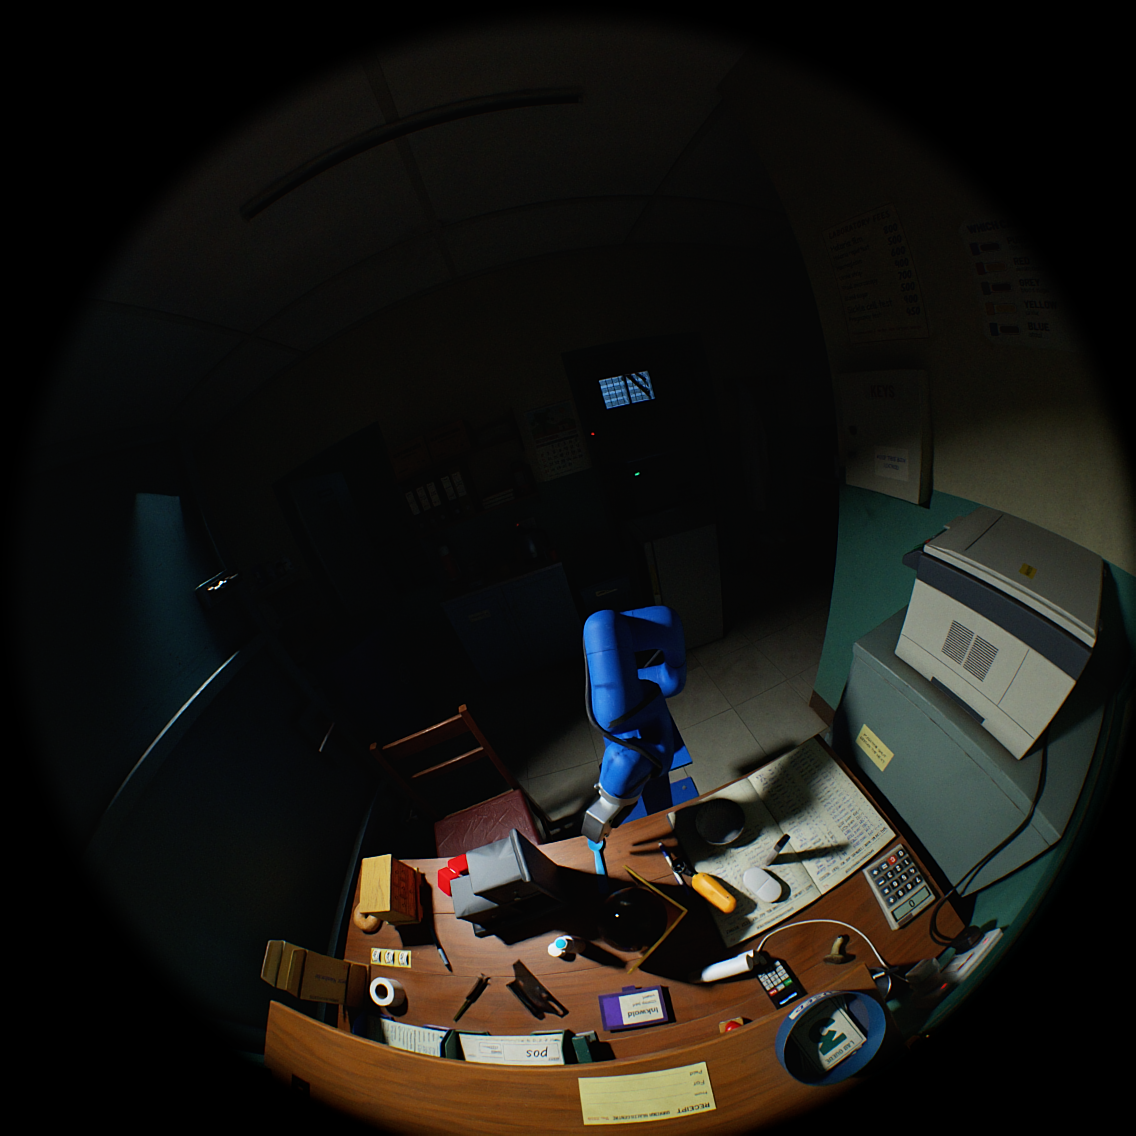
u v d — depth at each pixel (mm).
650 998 256
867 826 374
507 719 2030
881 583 821
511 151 544
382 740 1907
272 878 372
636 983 294
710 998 231
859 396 611
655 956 336
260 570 1896
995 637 220
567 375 1903
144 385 511
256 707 583
